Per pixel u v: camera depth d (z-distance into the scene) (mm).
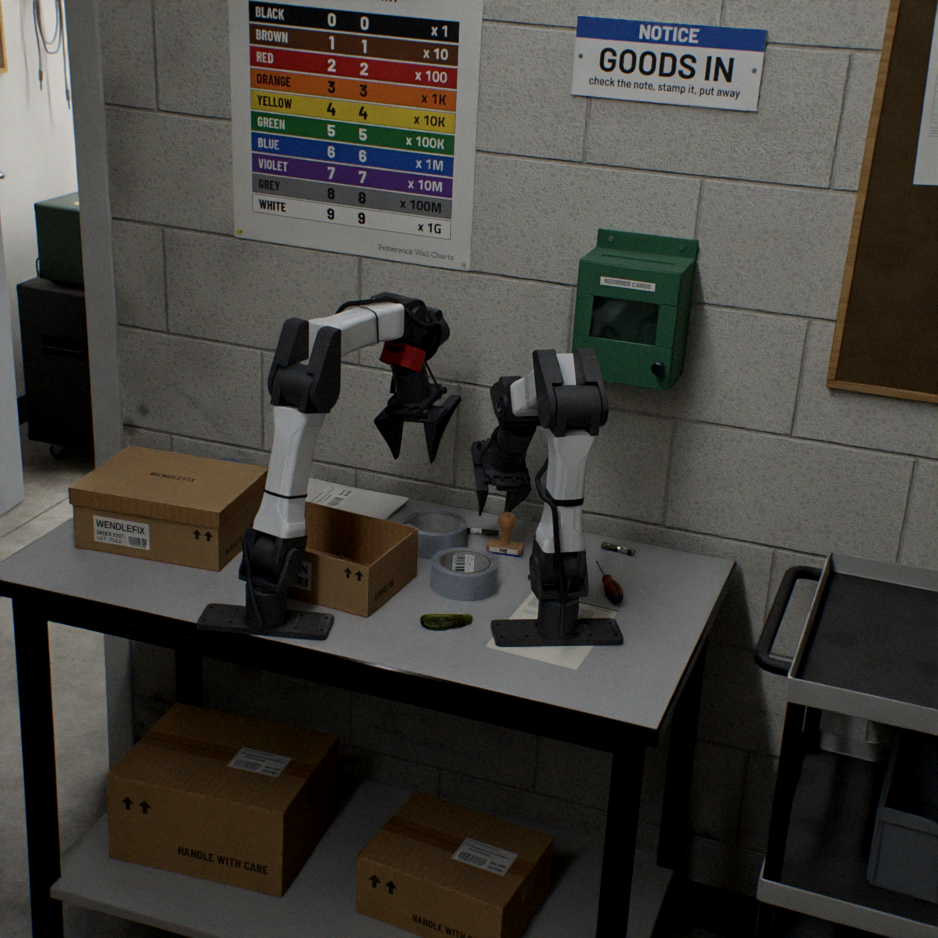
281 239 2676
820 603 2376
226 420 2859
